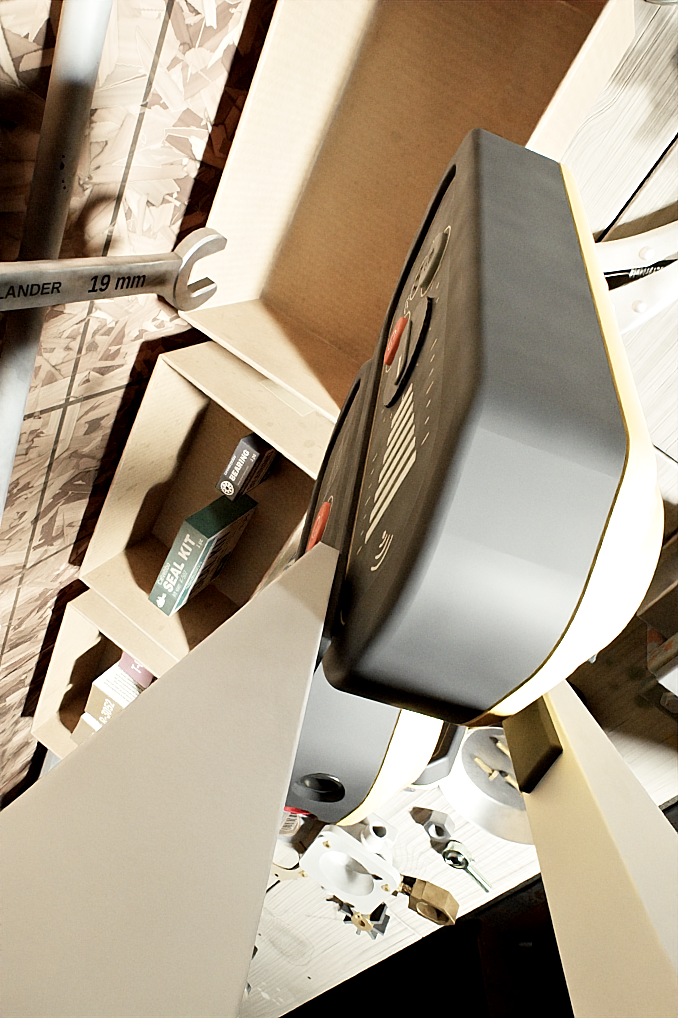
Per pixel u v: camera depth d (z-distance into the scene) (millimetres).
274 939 995
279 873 906
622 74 384
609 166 405
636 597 80
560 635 75
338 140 466
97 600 683
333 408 449
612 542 73
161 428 564
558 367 80
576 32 382
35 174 302
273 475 618
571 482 72
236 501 625
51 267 232
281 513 633
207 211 466
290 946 983
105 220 384
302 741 121
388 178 462
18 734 896
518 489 72
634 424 77
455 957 2075
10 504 500
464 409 71
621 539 74
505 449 71
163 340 533
